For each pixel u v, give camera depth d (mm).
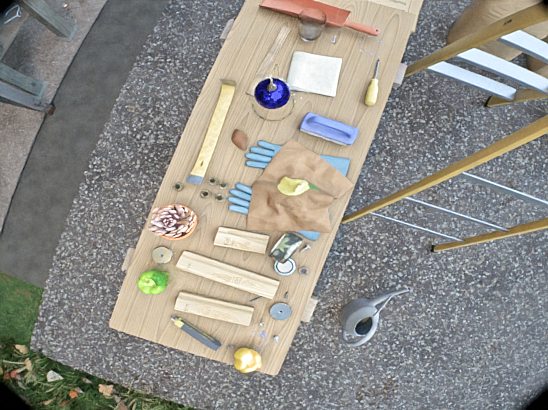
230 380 1627
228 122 936
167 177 929
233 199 914
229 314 881
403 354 1627
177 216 795
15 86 1531
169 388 1625
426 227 1658
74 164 1705
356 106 937
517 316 1637
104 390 1563
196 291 915
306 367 1629
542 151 1678
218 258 919
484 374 1622
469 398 1610
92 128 1714
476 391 1617
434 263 1648
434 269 1651
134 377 1588
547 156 1676
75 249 1654
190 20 1715
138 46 1735
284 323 910
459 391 1618
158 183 1670
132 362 1632
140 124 1685
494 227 1089
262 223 910
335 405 1614
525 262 1650
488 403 1606
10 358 1587
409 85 1690
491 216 1659
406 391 1620
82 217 1667
